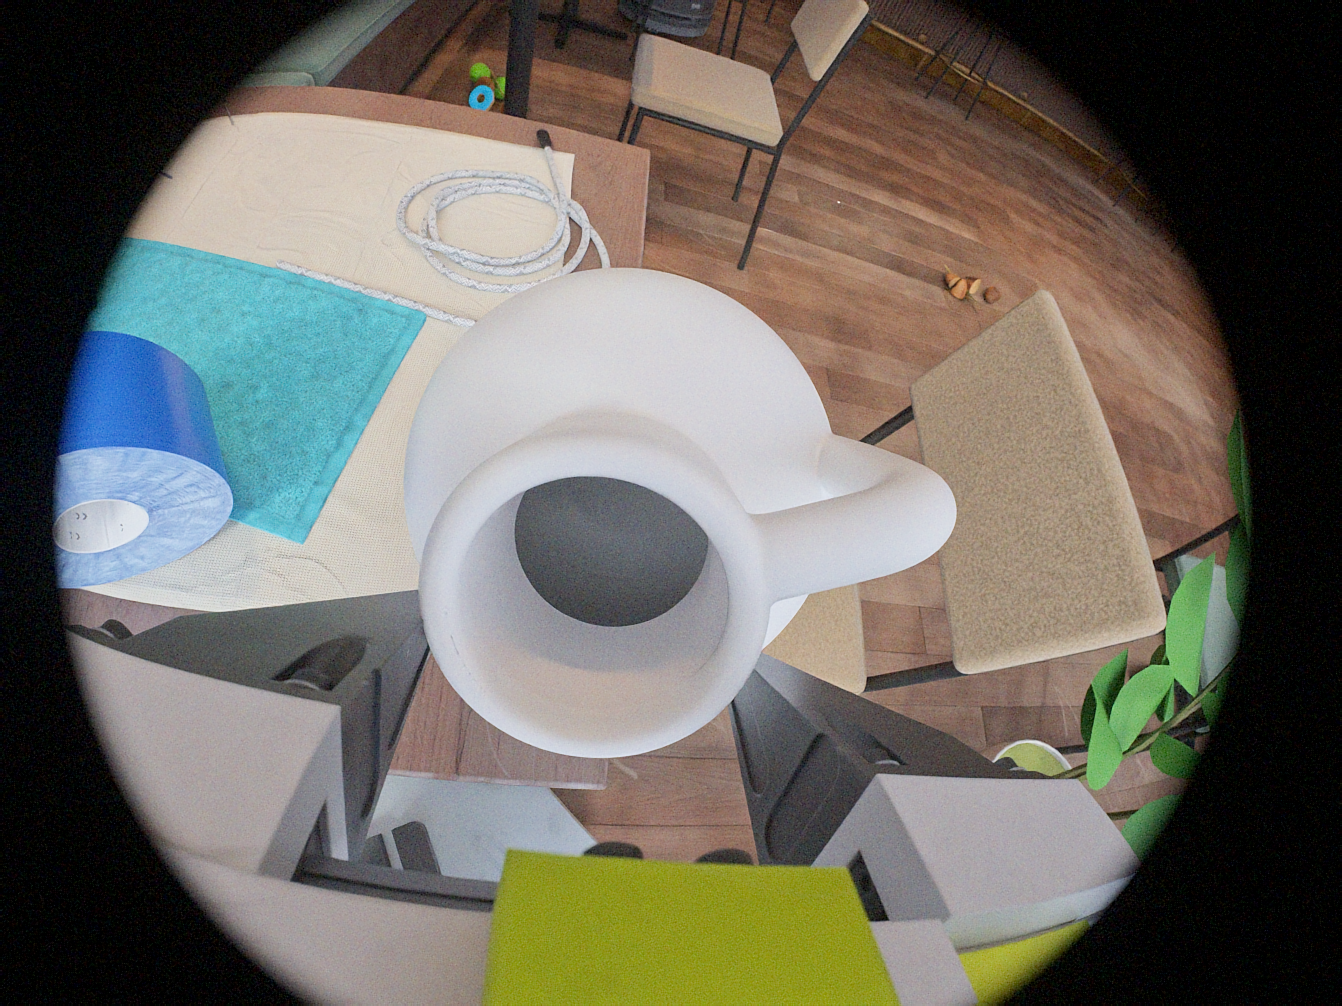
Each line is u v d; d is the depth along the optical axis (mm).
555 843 310
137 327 318
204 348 327
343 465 322
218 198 388
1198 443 2251
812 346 1639
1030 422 529
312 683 60
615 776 972
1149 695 650
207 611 269
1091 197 3446
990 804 67
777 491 135
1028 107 3422
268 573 286
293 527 297
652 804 967
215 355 327
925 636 1290
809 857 77
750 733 108
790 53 1402
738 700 117
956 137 2964
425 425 143
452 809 303
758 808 96
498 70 1909
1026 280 2320
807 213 1986
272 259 376
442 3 1665
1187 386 2502
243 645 64
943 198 2442
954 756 82
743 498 130
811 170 2162
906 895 56
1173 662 528
